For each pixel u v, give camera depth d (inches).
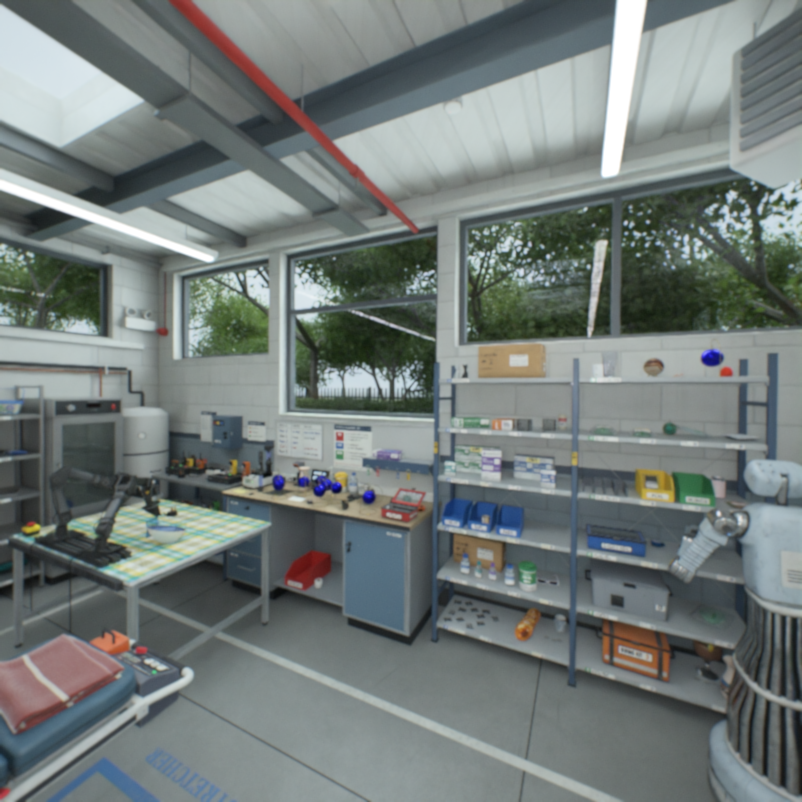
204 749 71.25
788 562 57.18
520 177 107.97
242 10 62.46
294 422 143.54
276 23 65.51
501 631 98.41
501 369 95.62
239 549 125.88
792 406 82.98
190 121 75.74
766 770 57.15
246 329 1222.49
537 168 106.05
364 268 352.91
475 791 64.16
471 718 78.46
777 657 57.11
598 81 76.18
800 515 57.70
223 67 68.94
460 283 120.05
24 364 137.04
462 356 115.96
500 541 103.83
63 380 149.07
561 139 93.79
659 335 96.86
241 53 58.49
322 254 145.30
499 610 107.83
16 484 136.09
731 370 80.57
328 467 136.65
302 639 102.84
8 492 126.03
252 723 76.88
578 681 88.70
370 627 105.92
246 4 62.16
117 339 166.49
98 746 43.74
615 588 85.22
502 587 95.14
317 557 130.79
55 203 99.31
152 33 67.42
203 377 168.44
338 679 88.74
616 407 97.81
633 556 83.41
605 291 265.87
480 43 66.02
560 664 94.18
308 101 81.41
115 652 57.01
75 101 94.60
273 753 70.58
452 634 105.45
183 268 174.12
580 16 59.07
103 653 51.59
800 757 54.57
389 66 72.45
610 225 226.25
